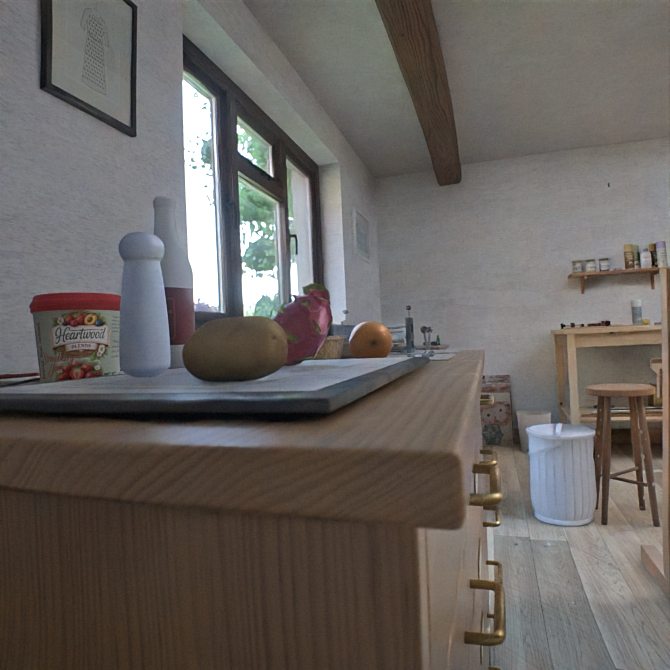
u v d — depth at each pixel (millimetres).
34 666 261
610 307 3729
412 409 287
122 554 243
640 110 3152
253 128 2451
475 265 4060
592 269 3662
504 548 2015
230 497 207
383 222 4322
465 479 186
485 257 4036
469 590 493
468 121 3276
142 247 493
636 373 3658
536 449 2288
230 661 222
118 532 244
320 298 602
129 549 241
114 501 228
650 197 3652
